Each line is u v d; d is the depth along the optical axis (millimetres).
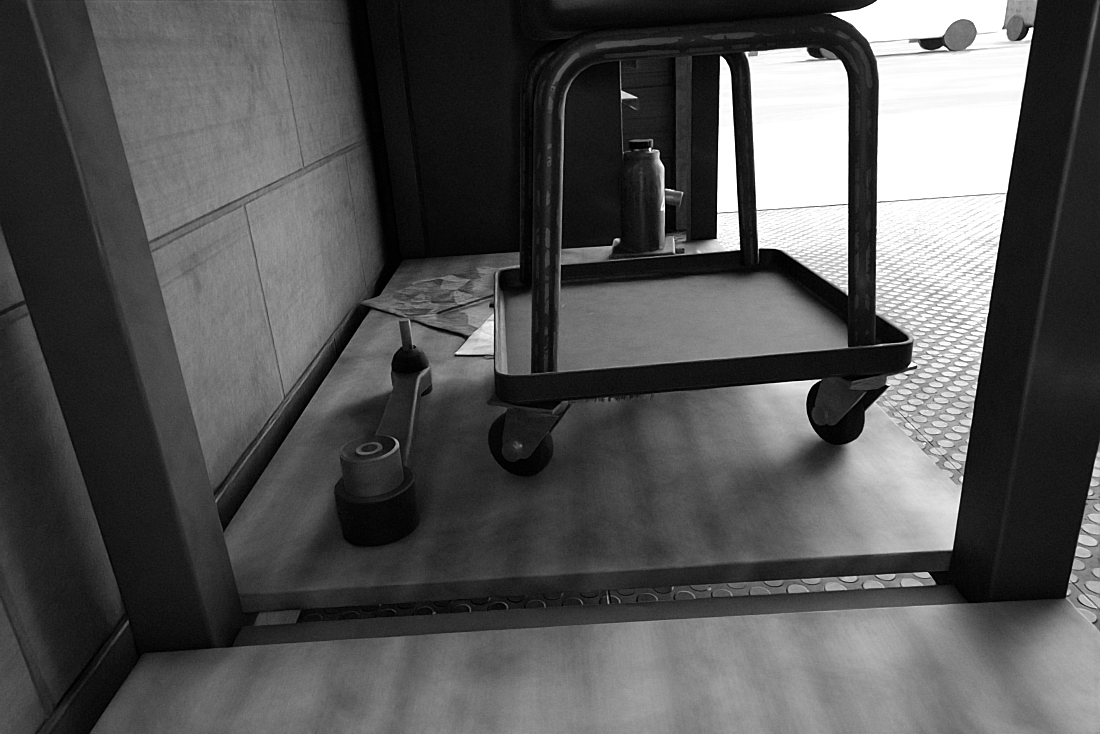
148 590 495
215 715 456
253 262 820
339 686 470
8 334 449
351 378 933
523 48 1451
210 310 710
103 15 570
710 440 729
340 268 1154
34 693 453
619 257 1324
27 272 419
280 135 930
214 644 514
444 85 1473
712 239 1474
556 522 618
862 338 628
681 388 623
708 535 589
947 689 439
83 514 507
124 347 436
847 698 438
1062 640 469
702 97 1387
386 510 595
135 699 472
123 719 458
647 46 538
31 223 410
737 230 2550
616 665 471
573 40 539
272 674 483
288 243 933
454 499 661
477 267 1391
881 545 565
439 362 964
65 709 479
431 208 1557
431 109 1489
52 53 384
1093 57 387
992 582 502
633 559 567
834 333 715
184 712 460
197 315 684
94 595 513
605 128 1505
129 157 591
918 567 559
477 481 686
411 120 1415
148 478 466
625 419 782
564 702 447
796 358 620
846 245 2278
